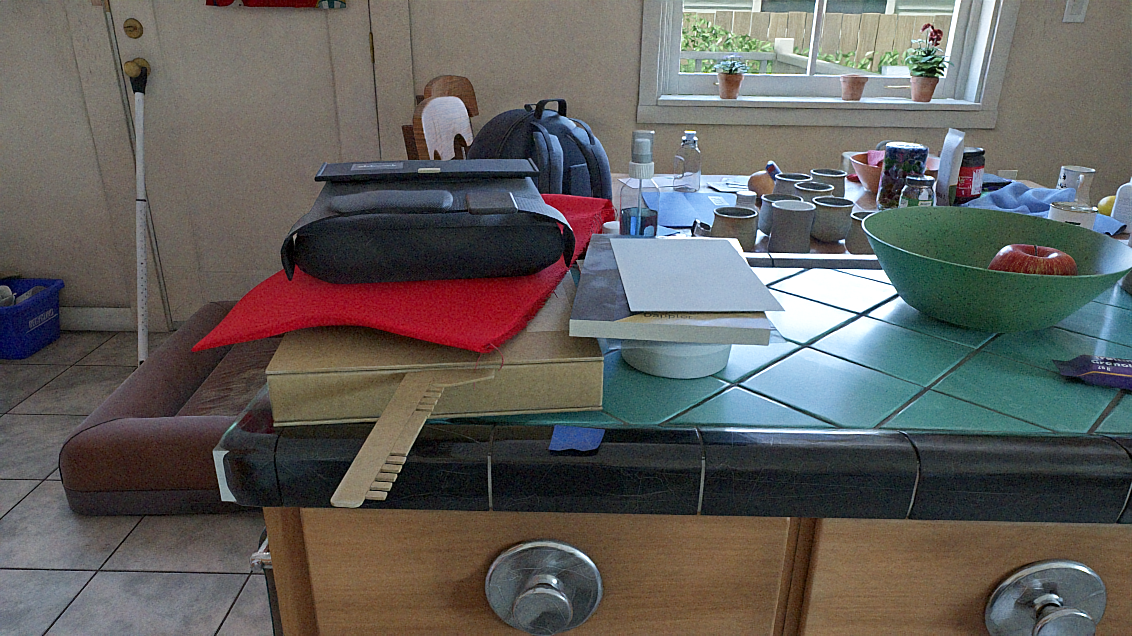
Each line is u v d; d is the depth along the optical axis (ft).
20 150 8.965
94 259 9.465
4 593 5.467
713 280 2.016
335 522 1.849
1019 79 8.513
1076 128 8.706
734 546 1.859
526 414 1.885
